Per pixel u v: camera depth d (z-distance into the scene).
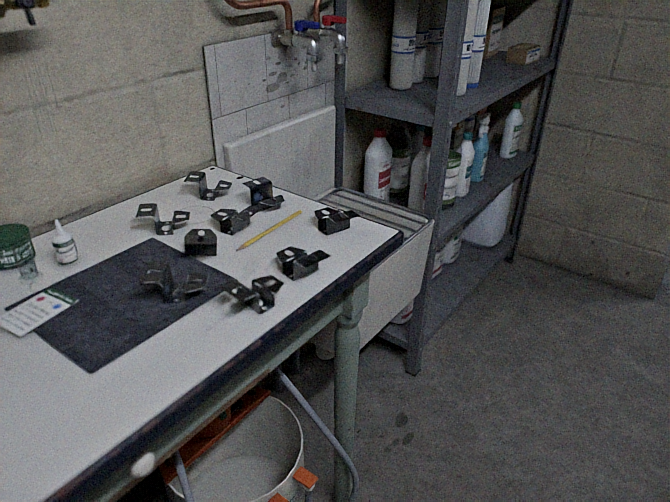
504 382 1.736
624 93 1.889
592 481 1.430
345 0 1.332
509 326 1.978
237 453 1.462
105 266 0.830
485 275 2.074
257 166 1.280
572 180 2.125
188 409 0.619
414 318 1.645
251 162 1.259
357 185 1.753
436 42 1.589
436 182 1.394
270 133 1.279
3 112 0.825
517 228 2.296
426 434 1.555
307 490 1.152
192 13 1.038
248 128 1.248
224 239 0.914
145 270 0.751
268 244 0.902
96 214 0.986
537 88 2.061
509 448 1.517
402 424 1.584
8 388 0.618
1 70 0.804
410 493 1.393
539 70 1.779
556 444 1.531
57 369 0.645
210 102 1.133
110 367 0.649
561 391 1.705
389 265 1.260
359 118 1.631
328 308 0.942
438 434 1.555
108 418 0.583
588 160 2.058
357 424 1.583
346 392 1.108
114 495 0.656
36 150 0.882
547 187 2.198
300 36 1.177
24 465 0.532
